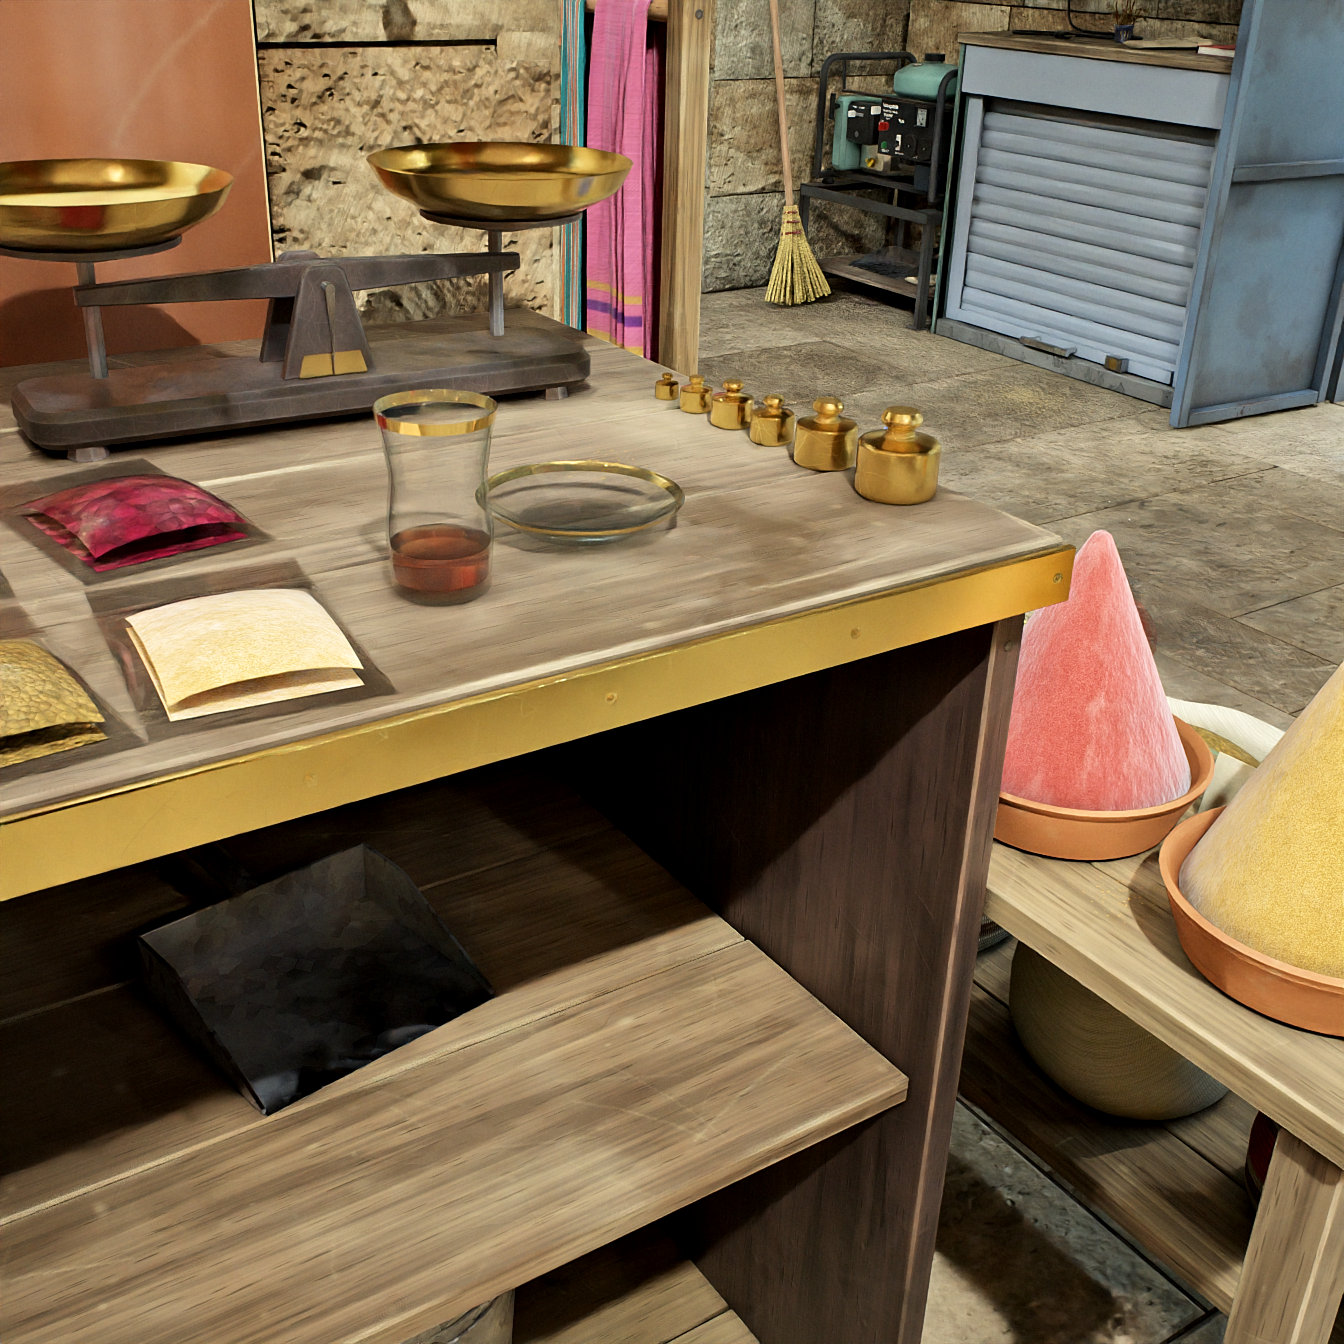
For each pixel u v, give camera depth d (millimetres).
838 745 997
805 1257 1182
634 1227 909
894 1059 1023
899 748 945
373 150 1149
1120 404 4178
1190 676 2656
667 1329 1286
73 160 930
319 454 908
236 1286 842
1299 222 3915
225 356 1099
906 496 855
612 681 675
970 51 4456
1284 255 3935
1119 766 954
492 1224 887
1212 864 863
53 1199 895
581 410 1005
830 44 5151
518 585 741
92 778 566
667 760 1190
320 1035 1025
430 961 1101
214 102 1072
